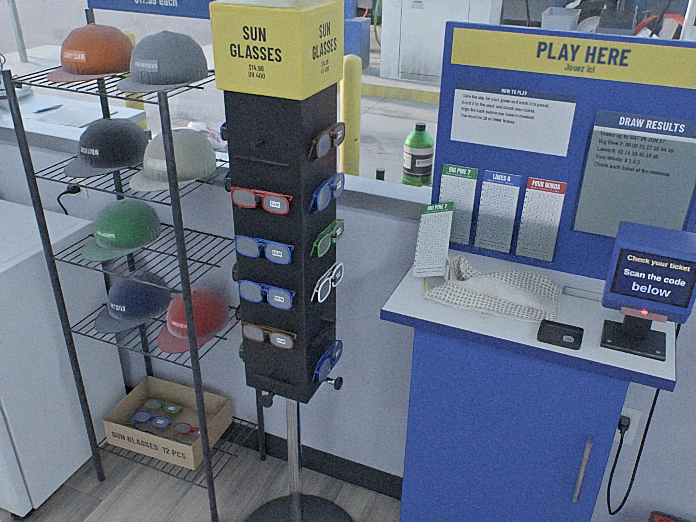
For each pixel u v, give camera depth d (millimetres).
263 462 2293
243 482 2214
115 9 1714
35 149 2124
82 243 2011
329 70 1285
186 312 1666
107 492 2168
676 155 1342
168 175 1488
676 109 1308
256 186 1348
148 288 1951
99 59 1583
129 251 1818
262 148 1301
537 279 1474
